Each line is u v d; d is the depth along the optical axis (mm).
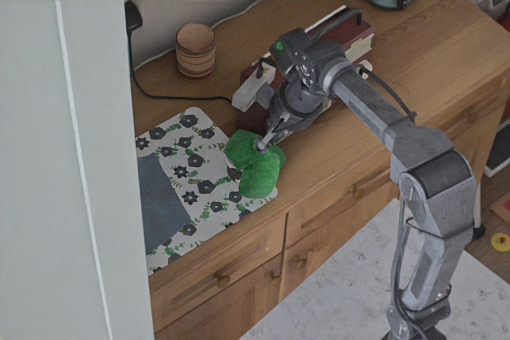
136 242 1316
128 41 1868
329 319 1657
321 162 1859
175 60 2000
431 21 2092
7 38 930
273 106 1595
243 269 1879
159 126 1896
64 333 1371
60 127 1071
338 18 1798
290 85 1561
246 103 1604
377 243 1750
